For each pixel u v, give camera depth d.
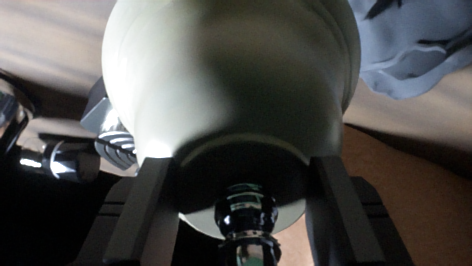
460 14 0.186
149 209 0.073
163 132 0.097
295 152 0.091
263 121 0.090
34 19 0.301
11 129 0.396
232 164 0.091
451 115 0.304
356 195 0.074
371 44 0.211
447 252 0.335
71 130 0.477
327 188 0.077
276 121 0.091
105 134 0.311
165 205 0.083
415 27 0.198
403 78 0.198
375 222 0.072
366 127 0.346
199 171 0.092
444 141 0.340
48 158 0.472
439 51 0.194
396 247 0.065
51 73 0.368
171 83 0.099
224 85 0.092
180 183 0.095
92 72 0.353
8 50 0.347
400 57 0.201
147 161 0.089
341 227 0.066
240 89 0.091
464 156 0.355
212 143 0.090
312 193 0.089
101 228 0.073
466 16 0.185
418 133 0.337
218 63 0.095
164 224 0.081
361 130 0.351
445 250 0.334
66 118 0.450
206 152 0.089
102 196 3.782
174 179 0.095
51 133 0.499
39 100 0.421
